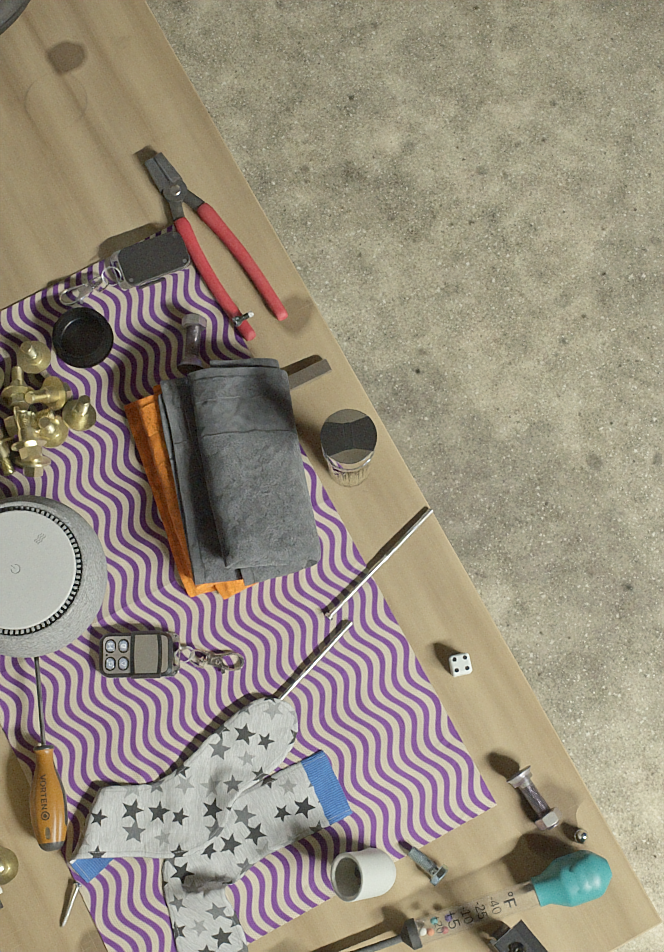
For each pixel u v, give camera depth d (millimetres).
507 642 2102
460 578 1317
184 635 1308
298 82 2311
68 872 1264
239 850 1262
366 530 1329
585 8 2332
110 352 1367
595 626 2105
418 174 2271
